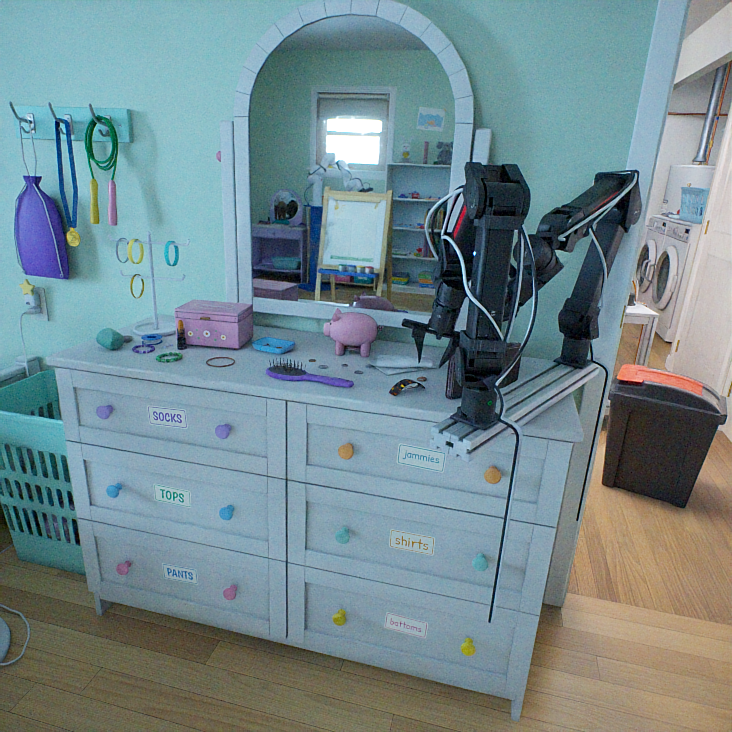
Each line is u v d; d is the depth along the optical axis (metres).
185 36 1.457
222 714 1.327
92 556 1.495
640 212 1.247
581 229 1.112
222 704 1.352
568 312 1.263
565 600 1.743
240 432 1.259
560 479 1.098
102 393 1.320
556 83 1.287
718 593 1.806
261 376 1.251
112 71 1.535
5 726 1.274
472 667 1.311
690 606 1.744
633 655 1.552
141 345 1.406
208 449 1.287
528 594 1.200
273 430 1.226
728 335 3.069
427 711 1.360
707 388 2.245
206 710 1.335
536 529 1.146
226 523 1.354
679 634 1.633
